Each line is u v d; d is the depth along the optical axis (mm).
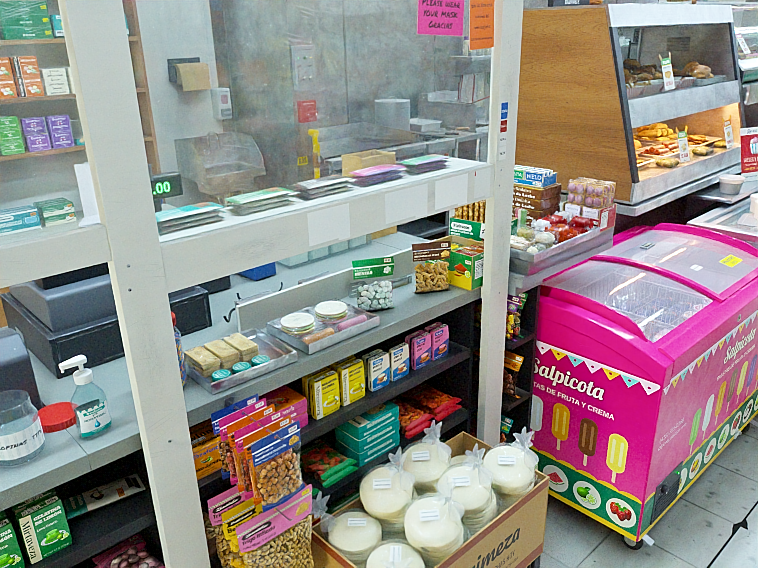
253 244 1341
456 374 2153
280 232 1380
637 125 2759
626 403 2034
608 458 2142
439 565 1506
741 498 2486
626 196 2786
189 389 1470
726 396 2428
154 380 1260
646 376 1958
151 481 1335
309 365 1595
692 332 2063
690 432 2235
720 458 2715
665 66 2934
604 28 2659
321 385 1693
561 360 2174
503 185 1877
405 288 2004
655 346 1989
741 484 2561
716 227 2878
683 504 2464
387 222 1593
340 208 1477
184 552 1420
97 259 1127
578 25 2736
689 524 2365
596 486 2210
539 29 2872
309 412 1735
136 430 1324
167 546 1384
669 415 2038
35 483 1196
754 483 2564
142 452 1449
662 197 2920
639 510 2108
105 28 1036
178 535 1397
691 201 3380
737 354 2385
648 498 2107
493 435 2206
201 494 1478
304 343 1610
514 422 2345
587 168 2884
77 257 1103
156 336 1239
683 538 2302
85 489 1479
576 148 2897
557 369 2197
